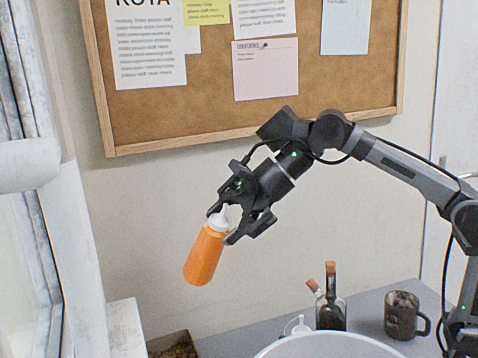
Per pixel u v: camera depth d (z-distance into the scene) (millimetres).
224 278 1113
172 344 1034
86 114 886
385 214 1230
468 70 1251
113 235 981
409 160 723
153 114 915
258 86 973
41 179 166
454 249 1451
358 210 1193
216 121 966
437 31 1109
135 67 875
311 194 1127
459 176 1277
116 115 891
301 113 1030
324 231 1176
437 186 714
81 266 183
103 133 885
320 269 1210
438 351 1001
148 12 853
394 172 725
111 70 863
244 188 790
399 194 1225
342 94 1052
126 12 840
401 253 1295
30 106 576
